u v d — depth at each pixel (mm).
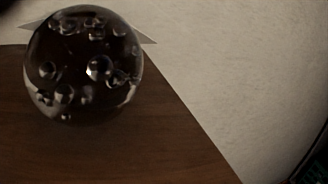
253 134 548
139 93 180
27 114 116
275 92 487
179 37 327
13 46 227
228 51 372
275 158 726
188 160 116
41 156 90
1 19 210
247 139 549
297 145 772
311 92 578
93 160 100
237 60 389
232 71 399
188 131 143
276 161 751
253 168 683
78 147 105
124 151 112
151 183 95
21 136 97
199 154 122
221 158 122
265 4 343
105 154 106
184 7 303
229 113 460
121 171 98
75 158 97
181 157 117
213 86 402
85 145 108
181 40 331
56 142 103
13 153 83
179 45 335
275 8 355
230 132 500
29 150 90
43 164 86
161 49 328
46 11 237
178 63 351
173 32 320
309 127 731
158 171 103
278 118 561
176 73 360
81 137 113
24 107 122
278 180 951
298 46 436
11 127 100
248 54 391
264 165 714
